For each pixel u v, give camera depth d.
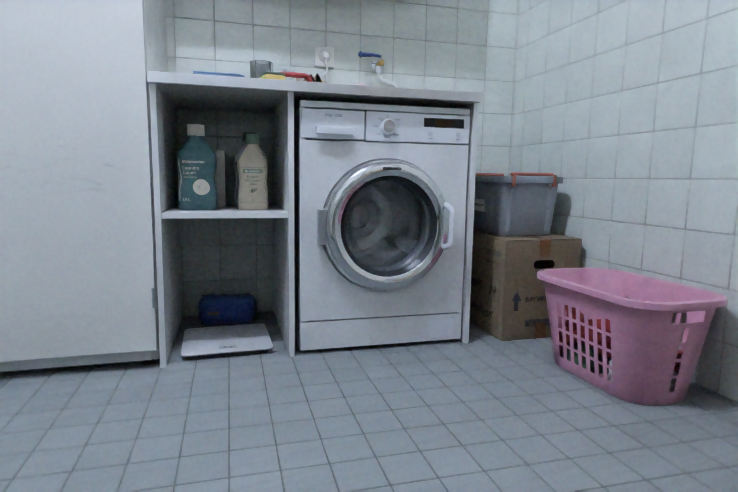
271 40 2.109
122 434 1.181
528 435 1.202
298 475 1.027
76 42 1.409
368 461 1.081
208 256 2.153
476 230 2.147
